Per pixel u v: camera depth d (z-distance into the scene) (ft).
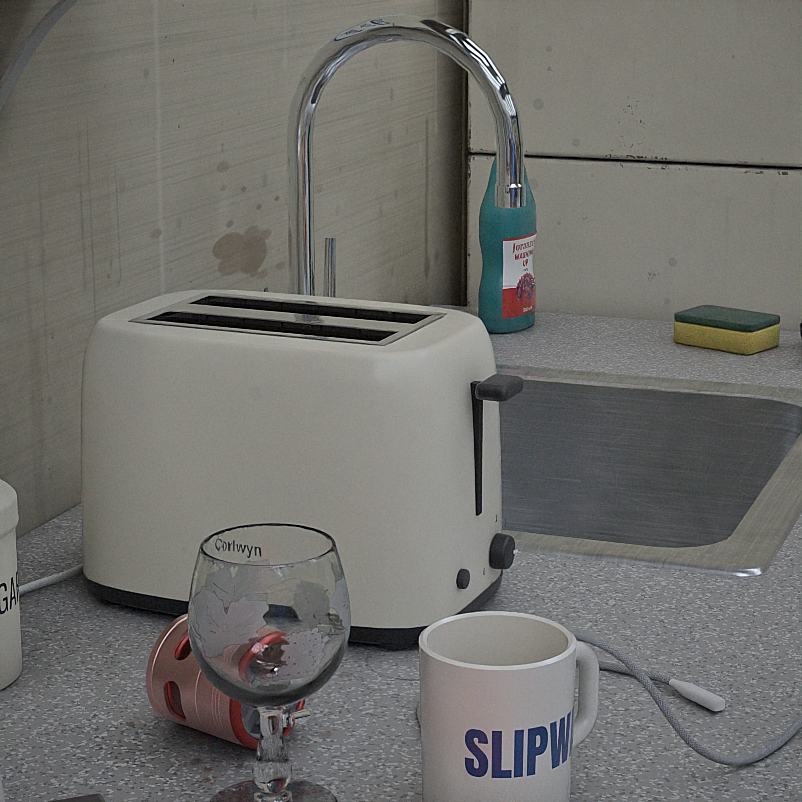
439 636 3.400
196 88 5.559
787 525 4.888
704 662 4.059
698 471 6.243
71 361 5.035
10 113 4.668
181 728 3.748
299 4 6.171
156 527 4.244
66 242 4.961
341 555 4.082
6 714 3.813
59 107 4.874
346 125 6.614
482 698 3.219
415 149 7.252
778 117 7.026
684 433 6.238
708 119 7.115
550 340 6.924
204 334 4.161
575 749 3.653
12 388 4.780
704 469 6.235
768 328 6.756
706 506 6.253
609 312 7.412
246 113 5.879
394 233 7.123
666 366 6.547
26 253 4.788
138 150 5.272
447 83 7.518
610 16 7.152
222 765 3.590
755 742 3.681
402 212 7.182
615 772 3.558
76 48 4.926
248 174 5.928
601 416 6.324
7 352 4.745
